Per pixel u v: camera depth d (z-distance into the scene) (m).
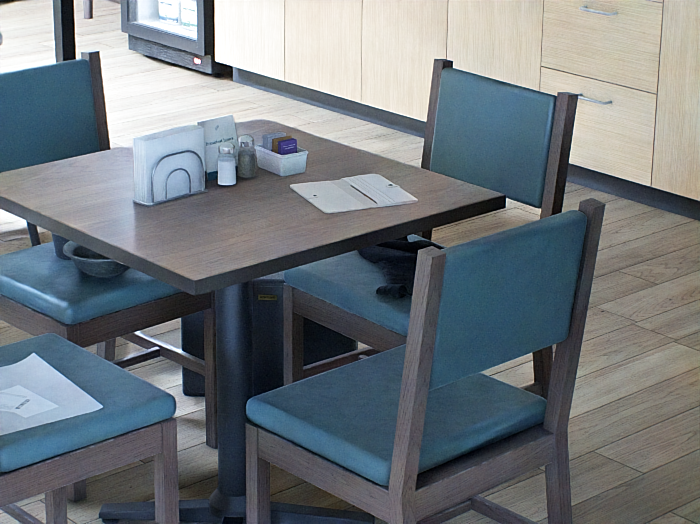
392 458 3.025
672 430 4.277
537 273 3.058
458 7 6.283
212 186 3.558
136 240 3.242
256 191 3.530
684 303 5.085
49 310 3.786
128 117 6.949
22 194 3.497
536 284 3.068
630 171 5.850
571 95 3.833
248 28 7.204
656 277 5.287
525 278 3.040
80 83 4.146
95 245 3.264
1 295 3.934
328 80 6.899
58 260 4.004
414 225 3.376
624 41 5.751
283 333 4.361
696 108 5.591
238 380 3.655
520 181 3.942
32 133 4.073
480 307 2.984
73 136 4.151
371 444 3.118
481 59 6.253
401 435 2.994
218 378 3.673
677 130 5.666
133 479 4.006
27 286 3.852
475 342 3.011
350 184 3.570
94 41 8.210
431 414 3.239
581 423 4.311
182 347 4.396
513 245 2.981
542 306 3.105
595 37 5.839
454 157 4.095
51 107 4.100
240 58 7.285
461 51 6.319
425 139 4.179
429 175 3.643
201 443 4.189
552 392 3.267
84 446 3.215
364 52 6.707
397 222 3.354
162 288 3.903
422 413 2.981
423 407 2.977
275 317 4.349
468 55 6.297
